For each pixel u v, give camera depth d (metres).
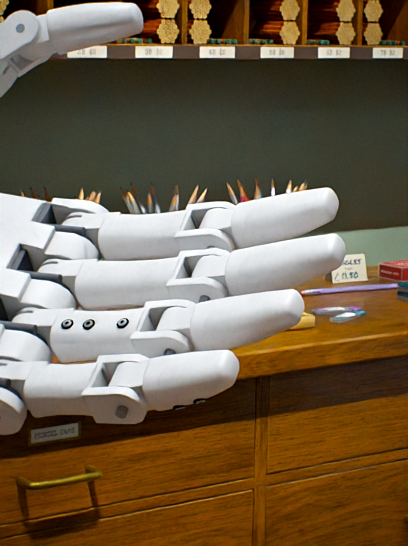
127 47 2.006
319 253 0.403
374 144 2.537
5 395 0.408
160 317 0.419
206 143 2.344
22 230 0.448
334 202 0.423
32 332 0.422
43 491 1.801
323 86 2.458
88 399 0.400
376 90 2.523
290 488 2.017
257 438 1.974
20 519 1.788
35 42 0.473
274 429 1.988
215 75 2.336
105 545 1.862
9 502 1.776
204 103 2.332
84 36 0.470
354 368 2.052
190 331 0.404
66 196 2.217
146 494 1.886
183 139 2.319
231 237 0.435
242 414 1.954
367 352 2.019
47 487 1.764
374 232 2.564
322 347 1.973
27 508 1.791
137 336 0.410
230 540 1.972
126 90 2.250
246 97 2.375
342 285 2.381
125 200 2.205
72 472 1.820
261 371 1.922
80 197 2.146
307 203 0.421
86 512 1.839
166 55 2.042
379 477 2.106
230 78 2.353
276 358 1.932
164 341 0.407
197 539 1.941
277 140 2.421
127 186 2.274
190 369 0.387
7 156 2.154
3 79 0.476
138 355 0.404
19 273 0.436
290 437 2.005
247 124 2.383
